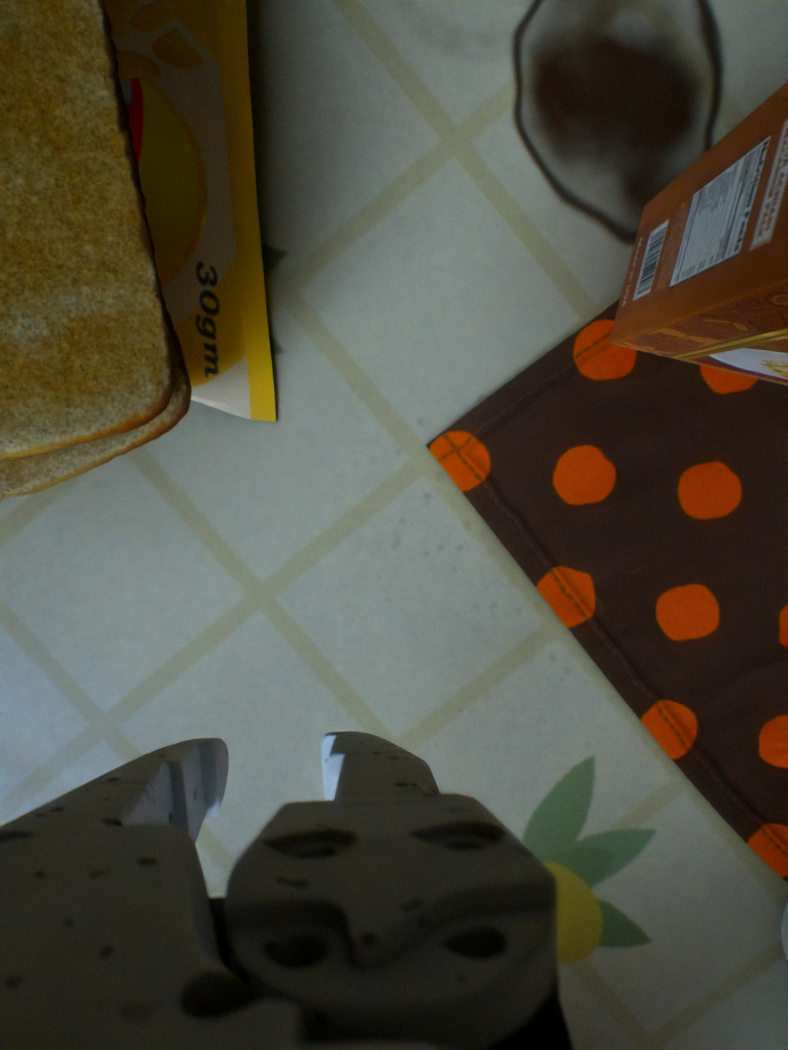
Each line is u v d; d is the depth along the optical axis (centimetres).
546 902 5.1
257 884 5.2
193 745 12.5
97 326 18.0
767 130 14.7
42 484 19.3
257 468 23.8
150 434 20.1
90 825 9.5
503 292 23.2
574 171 22.8
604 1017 25.8
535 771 24.9
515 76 22.4
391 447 23.7
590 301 23.2
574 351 23.2
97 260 17.9
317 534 24.0
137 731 24.8
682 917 25.4
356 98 22.6
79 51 17.5
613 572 24.0
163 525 24.0
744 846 25.1
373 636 24.4
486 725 24.7
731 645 24.2
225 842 25.2
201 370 22.4
